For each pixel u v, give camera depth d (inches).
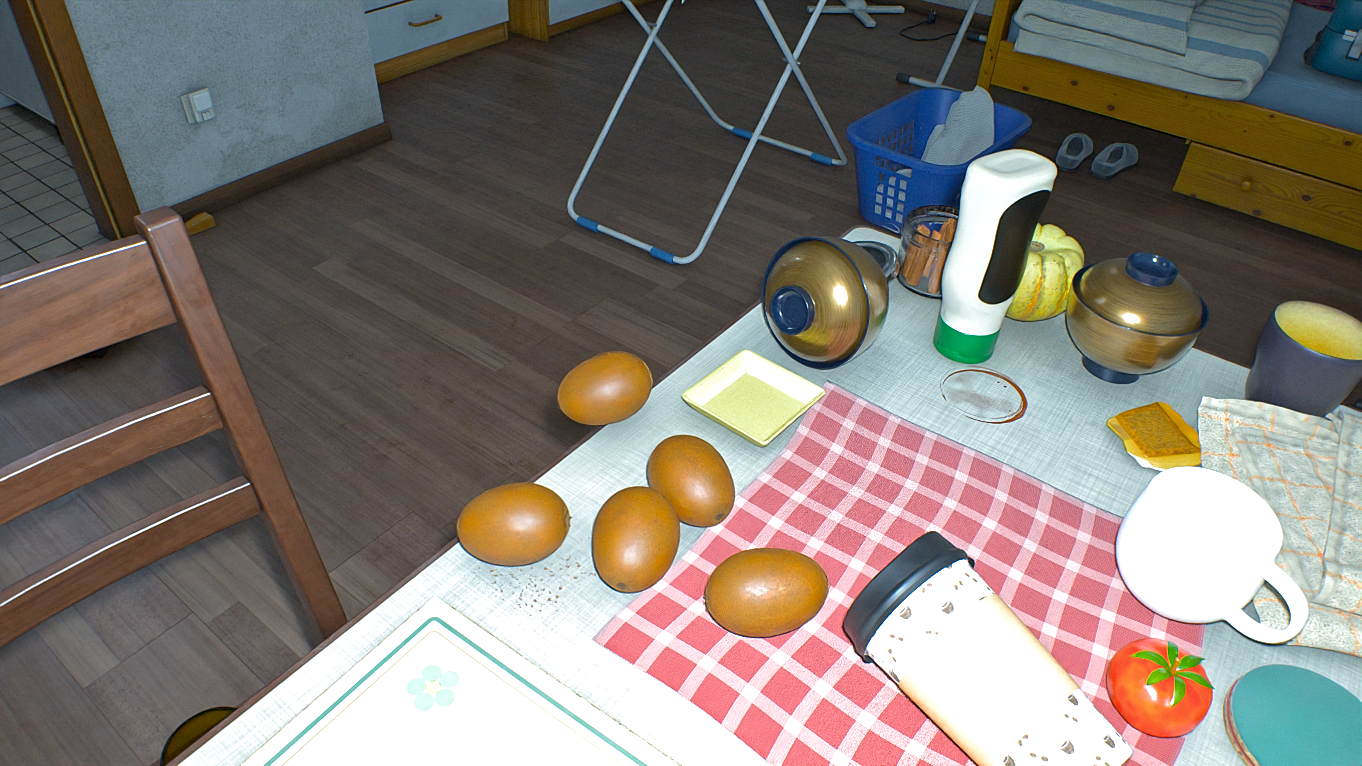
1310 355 25.78
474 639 21.49
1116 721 20.23
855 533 24.65
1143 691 19.20
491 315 83.02
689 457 23.83
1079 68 104.86
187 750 19.13
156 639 54.52
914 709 20.44
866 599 19.67
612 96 126.20
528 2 142.17
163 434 27.31
